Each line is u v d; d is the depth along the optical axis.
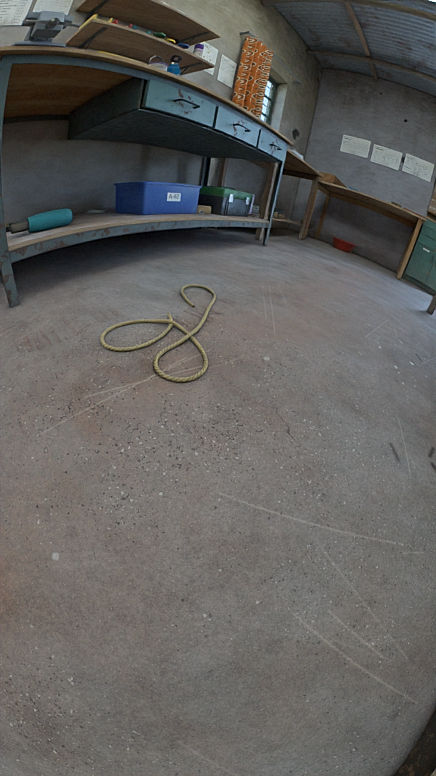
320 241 3.003
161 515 0.285
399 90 1.048
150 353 0.519
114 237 1.418
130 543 0.251
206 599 0.216
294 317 0.765
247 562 0.255
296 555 0.265
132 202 0.971
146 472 0.326
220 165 1.649
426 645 0.141
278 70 1.140
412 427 0.469
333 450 0.398
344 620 0.197
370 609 0.204
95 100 0.509
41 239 0.574
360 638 0.175
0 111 0.194
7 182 0.672
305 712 0.105
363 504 0.325
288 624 0.198
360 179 2.276
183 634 0.182
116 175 1.135
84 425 0.362
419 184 1.820
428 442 0.439
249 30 0.602
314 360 0.595
